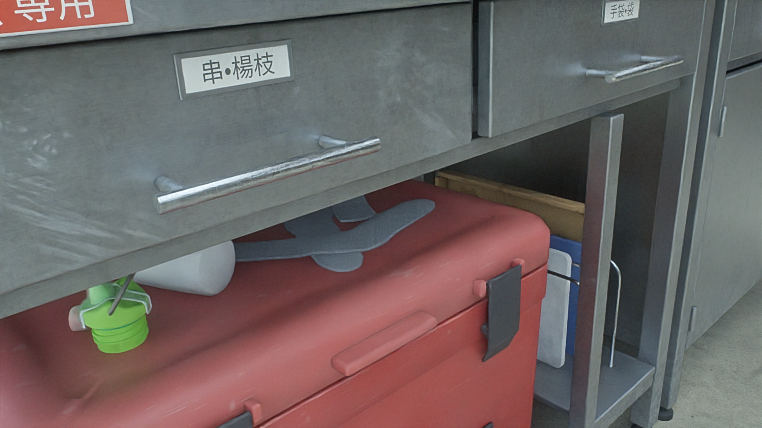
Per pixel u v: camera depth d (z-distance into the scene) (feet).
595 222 2.697
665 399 3.870
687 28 2.772
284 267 2.278
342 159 1.413
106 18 1.038
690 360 4.511
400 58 1.651
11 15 0.945
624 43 2.426
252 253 2.383
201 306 2.035
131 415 1.528
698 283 3.684
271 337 1.813
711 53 3.121
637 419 3.752
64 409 1.547
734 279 4.160
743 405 4.028
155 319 1.970
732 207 3.776
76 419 1.508
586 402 3.013
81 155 1.165
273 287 2.135
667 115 3.113
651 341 3.534
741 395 4.121
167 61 1.233
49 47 1.091
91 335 1.897
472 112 2.112
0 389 1.648
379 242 2.421
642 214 3.637
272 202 1.484
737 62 3.450
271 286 2.143
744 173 3.778
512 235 2.451
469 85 1.864
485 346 2.472
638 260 3.739
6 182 1.091
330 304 1.978
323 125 1.532
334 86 1.526
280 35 1.391
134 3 1.070
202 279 2.017
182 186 1.204
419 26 1.669
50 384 1.648
